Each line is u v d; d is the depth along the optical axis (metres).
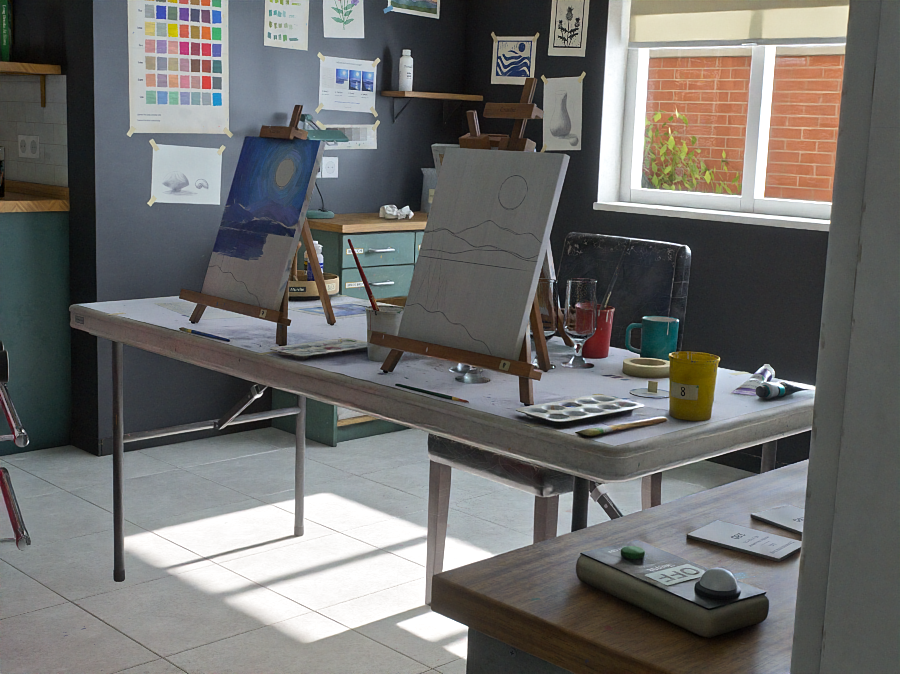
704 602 0.856
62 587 3.283
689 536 1.062
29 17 4.622
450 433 2.247
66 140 4.495
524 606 0.897
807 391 2.488
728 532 1.072
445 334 2.395
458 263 2.412
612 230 5.027
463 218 2.429
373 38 5.154
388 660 2.911
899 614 0.470
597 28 4.985
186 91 4.576
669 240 4.831
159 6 4.449
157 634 3.009
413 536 3.791
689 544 1.046
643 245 3.188
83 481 4.229
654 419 2.160
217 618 3.118
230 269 2.917
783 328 4.509
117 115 4.399
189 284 4.710
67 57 4.436
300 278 3.553
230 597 3.257
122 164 4.440
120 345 3.230
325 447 4.784
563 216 5.205
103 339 4.491
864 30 0.464
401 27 5.251
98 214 4.404
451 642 3.025
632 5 4.986
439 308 2.420
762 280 4.552
